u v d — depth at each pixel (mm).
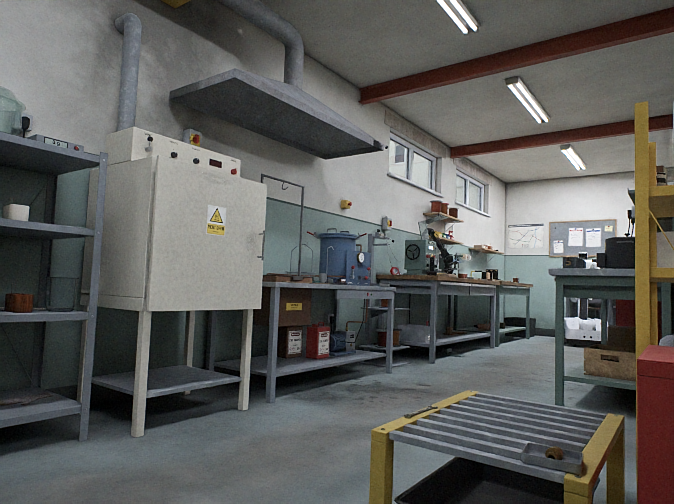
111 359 2694
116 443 2038
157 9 2953
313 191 4175
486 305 7766
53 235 2166
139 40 2679
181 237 2263
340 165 4507
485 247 7201
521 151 6678
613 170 7495
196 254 2332
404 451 2076
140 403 2142
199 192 2350
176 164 2245
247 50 3559
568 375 3023
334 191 4426
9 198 2296
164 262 2188
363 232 4818
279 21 3233
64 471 1726
